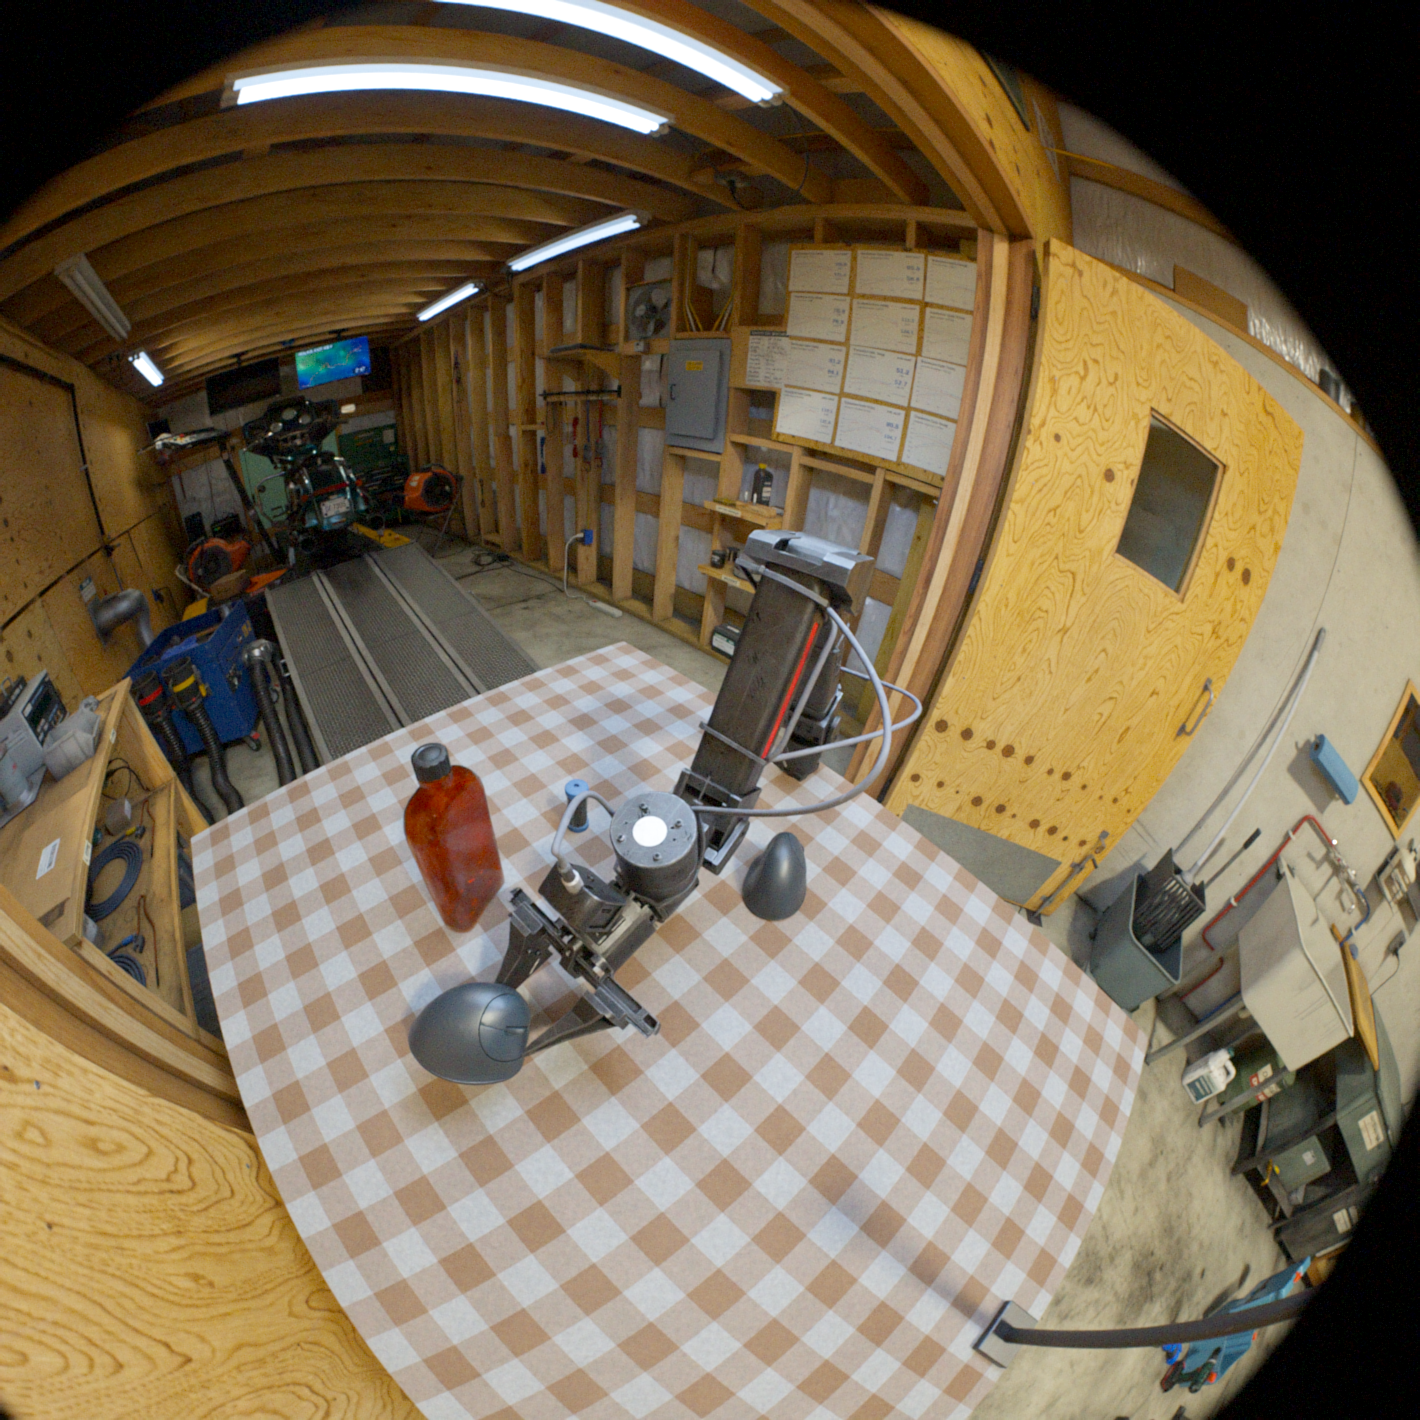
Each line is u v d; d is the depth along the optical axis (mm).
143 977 648
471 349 2813
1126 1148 784
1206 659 634
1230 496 322
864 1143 352
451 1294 260
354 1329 310
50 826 483
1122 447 489
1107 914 1305
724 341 1515
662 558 2640
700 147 835
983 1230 265
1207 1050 894
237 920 494
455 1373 205
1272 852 636
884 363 1118
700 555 2752
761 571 331
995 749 1221
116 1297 89
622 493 2619
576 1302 264
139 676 1523
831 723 606
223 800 1785
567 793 565
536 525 3593
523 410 2838
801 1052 421
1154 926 1049
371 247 1208
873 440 1363
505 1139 364
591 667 888
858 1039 426
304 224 758
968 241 552
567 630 2909
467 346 3225
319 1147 335
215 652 1672
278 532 4082
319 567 2797
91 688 1167
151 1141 237
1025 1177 291
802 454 1660
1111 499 598
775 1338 232
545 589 3409
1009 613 957
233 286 935
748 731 378
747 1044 429
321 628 2379
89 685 1152
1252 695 616
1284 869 551
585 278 1752
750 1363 217
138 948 695
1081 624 851
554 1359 225
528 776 679
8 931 197
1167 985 891
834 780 691
